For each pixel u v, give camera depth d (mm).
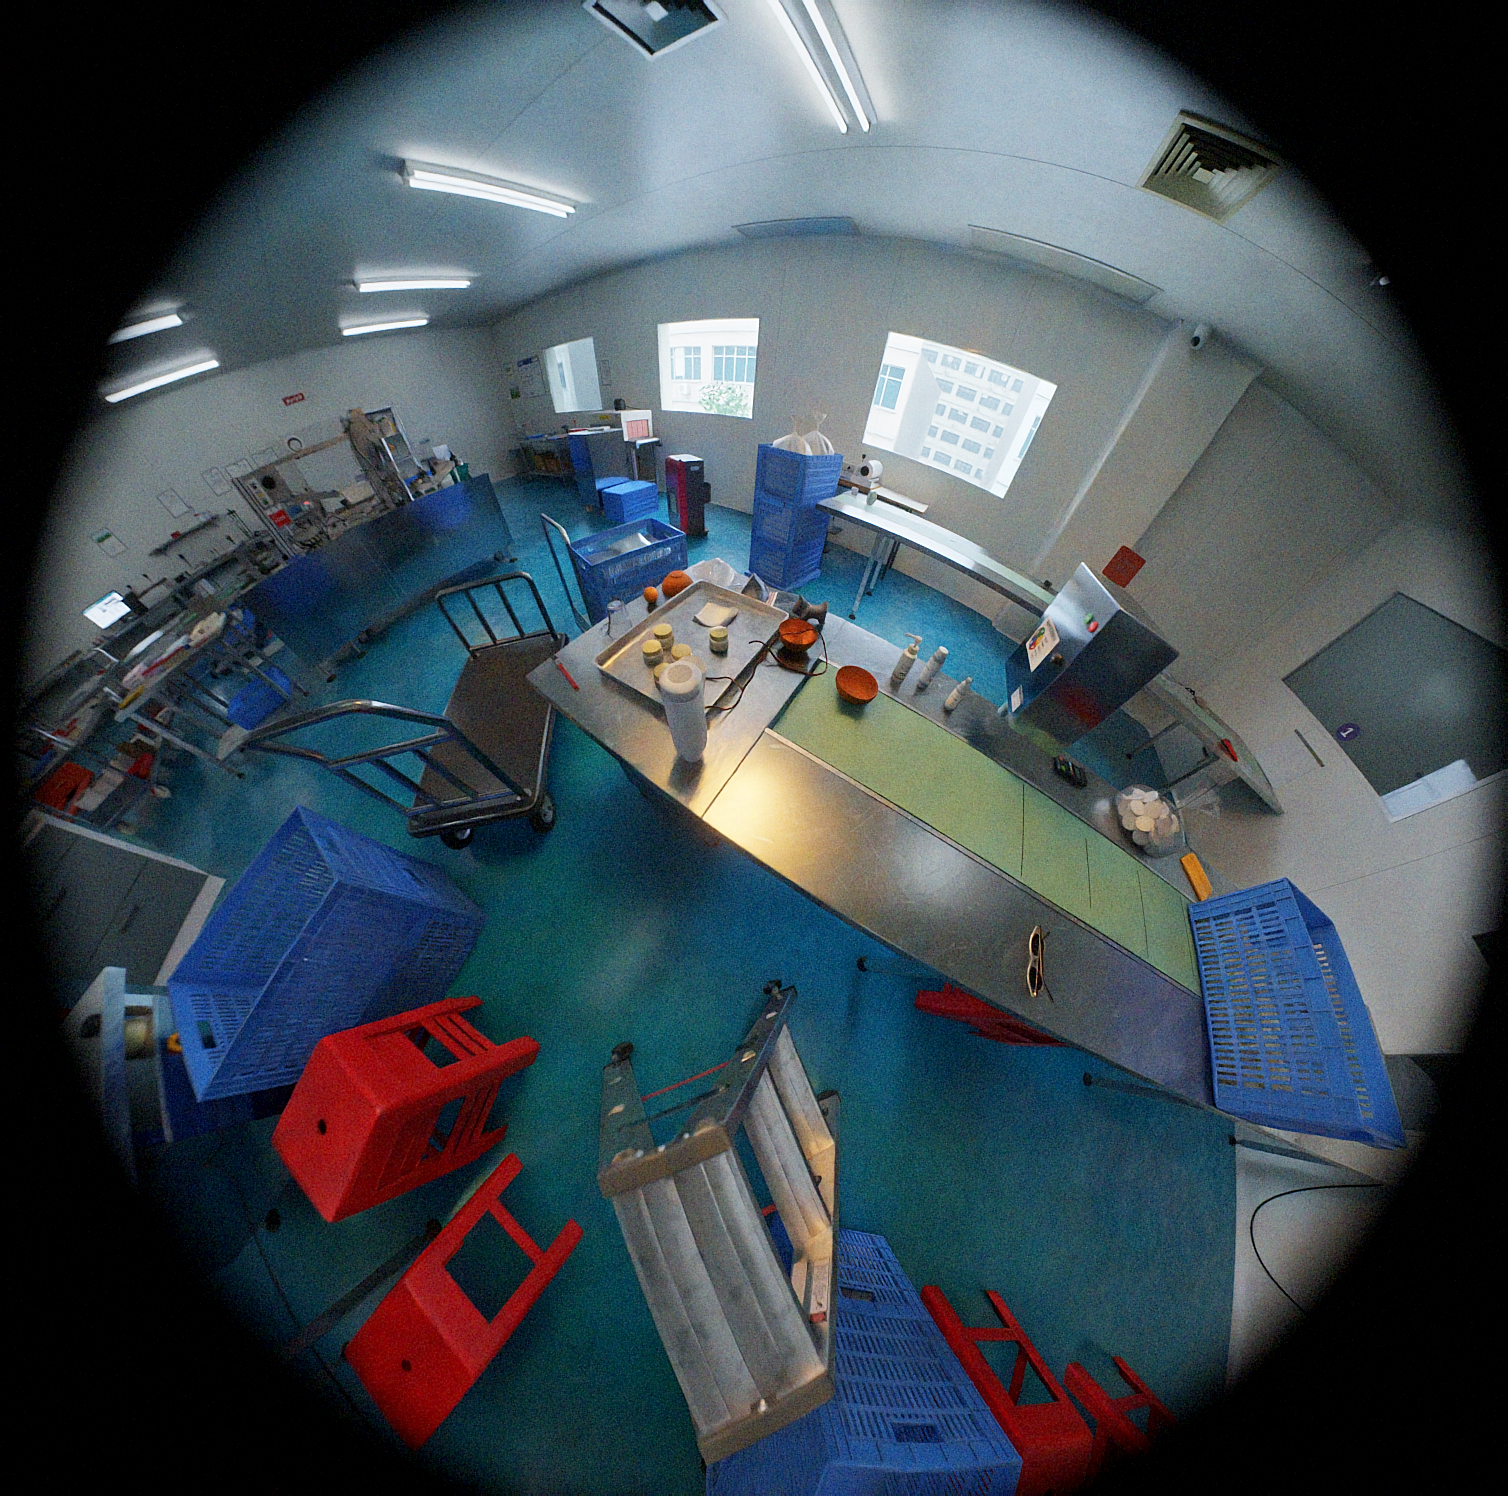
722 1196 257
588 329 2591
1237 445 818
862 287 1535
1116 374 1091
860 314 1698
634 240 1448
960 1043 914
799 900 1199
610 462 2915
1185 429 955
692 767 613
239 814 782
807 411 2520
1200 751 1721
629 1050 787
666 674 445
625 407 3048
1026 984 430
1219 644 1560
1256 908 340
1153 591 1777
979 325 1379
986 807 644
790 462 1711
